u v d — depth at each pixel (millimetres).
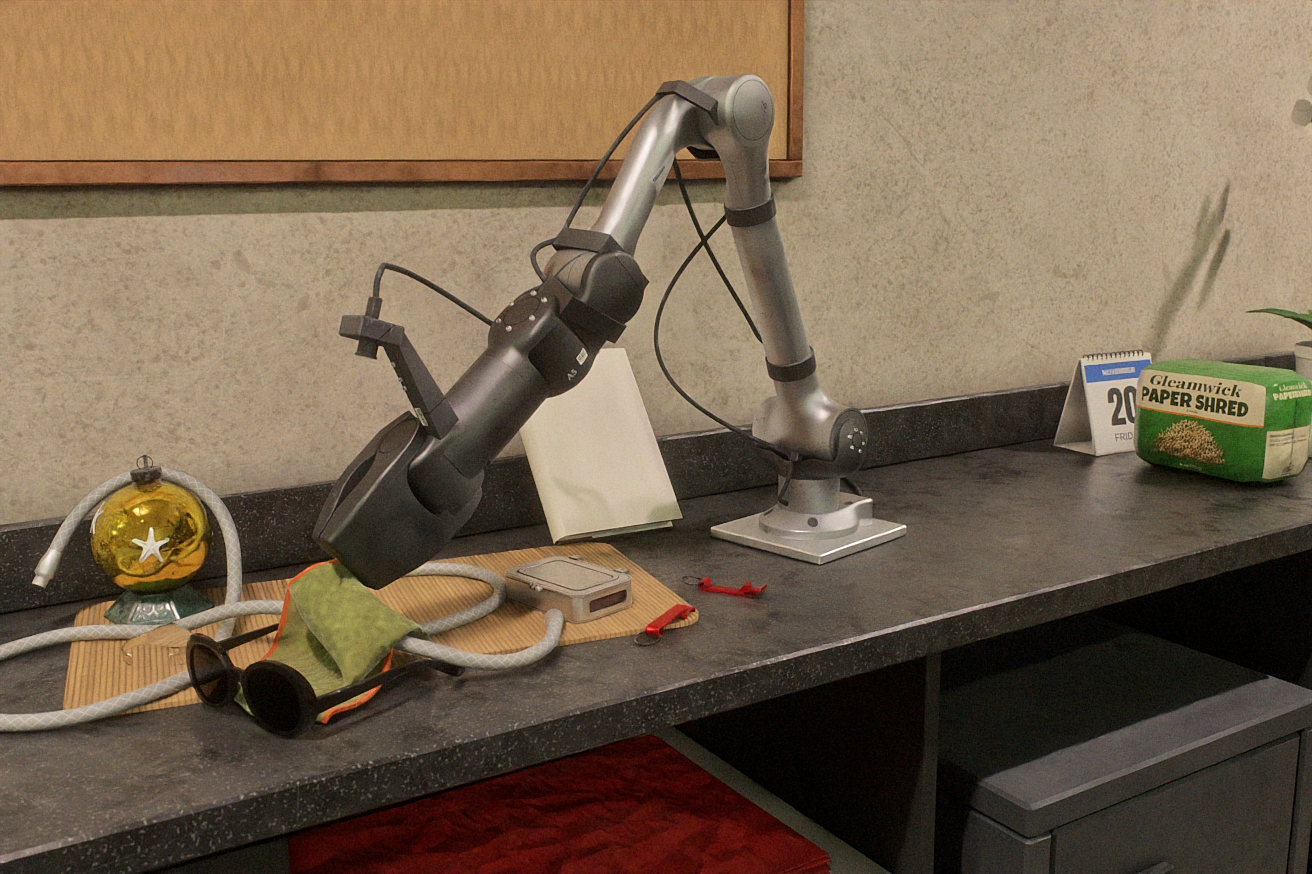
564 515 1291
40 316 1127
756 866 1170
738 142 1132
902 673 1159
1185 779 1291
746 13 1450
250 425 1242
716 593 1156
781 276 1216
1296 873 1434
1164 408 1590
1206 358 2039
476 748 865
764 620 1083
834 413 1265
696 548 1299
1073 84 1772
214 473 1232
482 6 1282
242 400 1234
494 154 1315
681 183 1207
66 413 1152
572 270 1053
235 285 1212
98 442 1171
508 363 1006
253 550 1232
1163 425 1594
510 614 1094
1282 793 1392
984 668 1488
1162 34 1853
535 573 1121
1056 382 1828
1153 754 1261
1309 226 2129
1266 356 2073
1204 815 1317
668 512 1352
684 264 1257
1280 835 1405
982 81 1680
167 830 761
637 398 1405
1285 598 1509
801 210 1557
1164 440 1595
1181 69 1888
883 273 1644
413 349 936
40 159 1094
